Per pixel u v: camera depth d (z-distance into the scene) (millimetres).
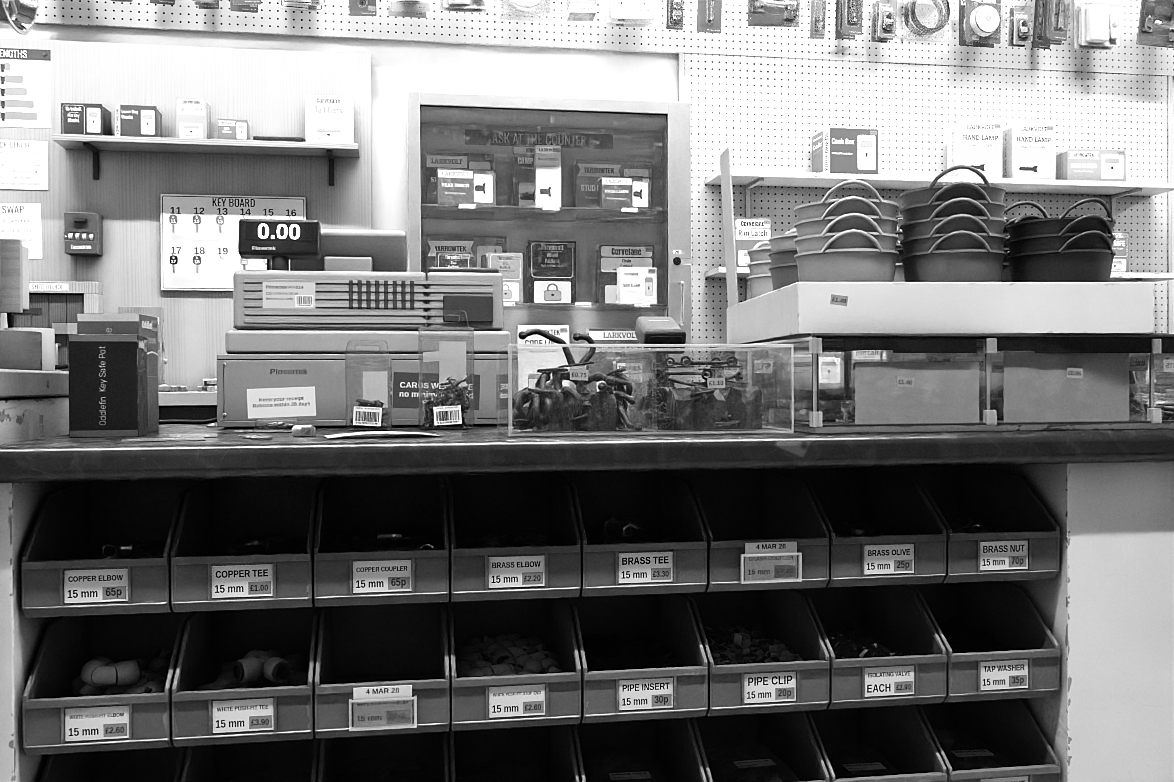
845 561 1310
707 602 1537
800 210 1374
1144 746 1369
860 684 1314
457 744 1491
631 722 1531
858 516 1574
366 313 1523
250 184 3466
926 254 1359
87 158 3385
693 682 1280
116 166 3399
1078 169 3876
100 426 1273
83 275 3384
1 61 3341
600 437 1232
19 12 1505
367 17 3583
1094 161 3881
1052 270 1356
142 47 3410
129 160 3405
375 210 3610
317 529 1230
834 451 1266
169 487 1415
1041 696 1366
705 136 3776
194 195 3426
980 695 1343
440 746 1475
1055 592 1375
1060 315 1324
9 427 1252
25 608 1156
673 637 1432
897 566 1321
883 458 1277
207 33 3518
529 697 1247
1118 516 1361
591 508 1508
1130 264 4050
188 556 1187
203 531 1355
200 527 1336
